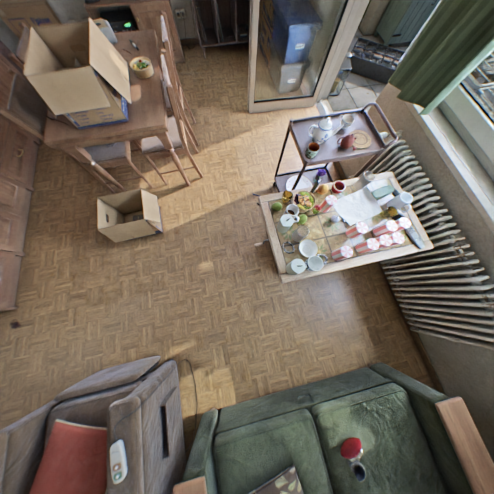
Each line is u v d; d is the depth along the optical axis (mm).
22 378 1341
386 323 1501
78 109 946
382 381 1114
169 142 1308
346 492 859
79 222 1723
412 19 2332
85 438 817
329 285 1586
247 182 1892
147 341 1430
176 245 1672
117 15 2029
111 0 1878
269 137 2081
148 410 869
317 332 1471
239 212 1785
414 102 980
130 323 1467
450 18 762
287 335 1460
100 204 1455
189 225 1734
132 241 1676
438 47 794
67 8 2062
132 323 1467
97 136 1110
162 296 1534
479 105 922
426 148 1110
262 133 2097
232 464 883
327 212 1068
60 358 1384
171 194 1833
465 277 970
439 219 1015
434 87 899
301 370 1389
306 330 1474
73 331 1442
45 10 1984
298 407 1058
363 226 935
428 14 2318
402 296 1381
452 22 766
